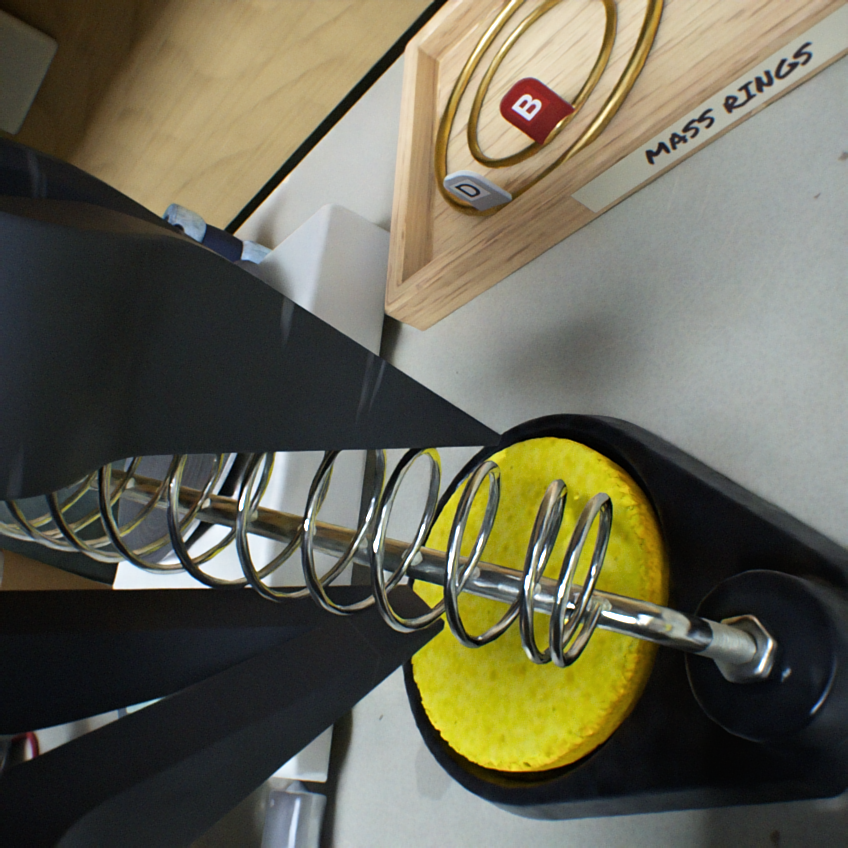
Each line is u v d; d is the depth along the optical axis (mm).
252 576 103
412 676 195
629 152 190
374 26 353
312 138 428
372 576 95
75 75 382
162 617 109
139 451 68
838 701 108
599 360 193
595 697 146
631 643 145
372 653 110
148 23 356
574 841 154
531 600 88
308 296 256
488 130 265
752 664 112
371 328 267
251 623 111
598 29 233
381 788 204
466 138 275
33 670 104
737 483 152
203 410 71
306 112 398
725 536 140
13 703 105
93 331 54
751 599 120
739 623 116
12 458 53
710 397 164
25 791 81
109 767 85
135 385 64
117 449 65
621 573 151
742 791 125
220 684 99
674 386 172
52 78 384
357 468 247
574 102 225
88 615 107
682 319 177
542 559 108
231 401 73
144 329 62
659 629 102
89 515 141
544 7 258
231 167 433
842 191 155
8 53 361
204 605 113
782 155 169
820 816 121
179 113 401
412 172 277
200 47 366
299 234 280
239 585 116
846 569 123
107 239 52
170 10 350
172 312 64
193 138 416
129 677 108
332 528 126
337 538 124
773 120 174
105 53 371
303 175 408
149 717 93
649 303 186
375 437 90
